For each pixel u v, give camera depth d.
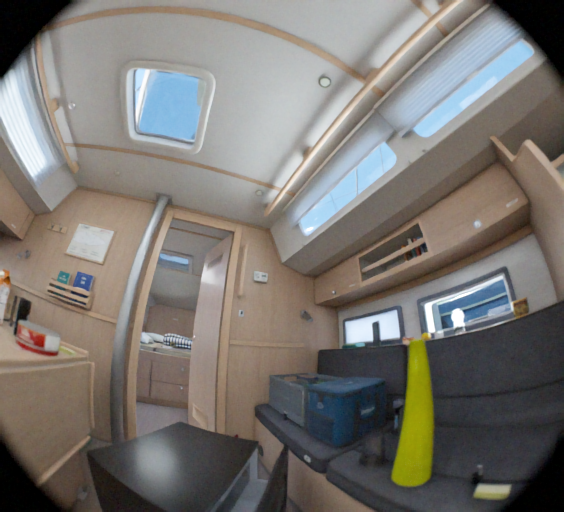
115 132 0.746
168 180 1.206
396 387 0.771
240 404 1.100
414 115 0.571
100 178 1.048
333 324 1.716
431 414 0.298
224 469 0.370
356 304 1.565
